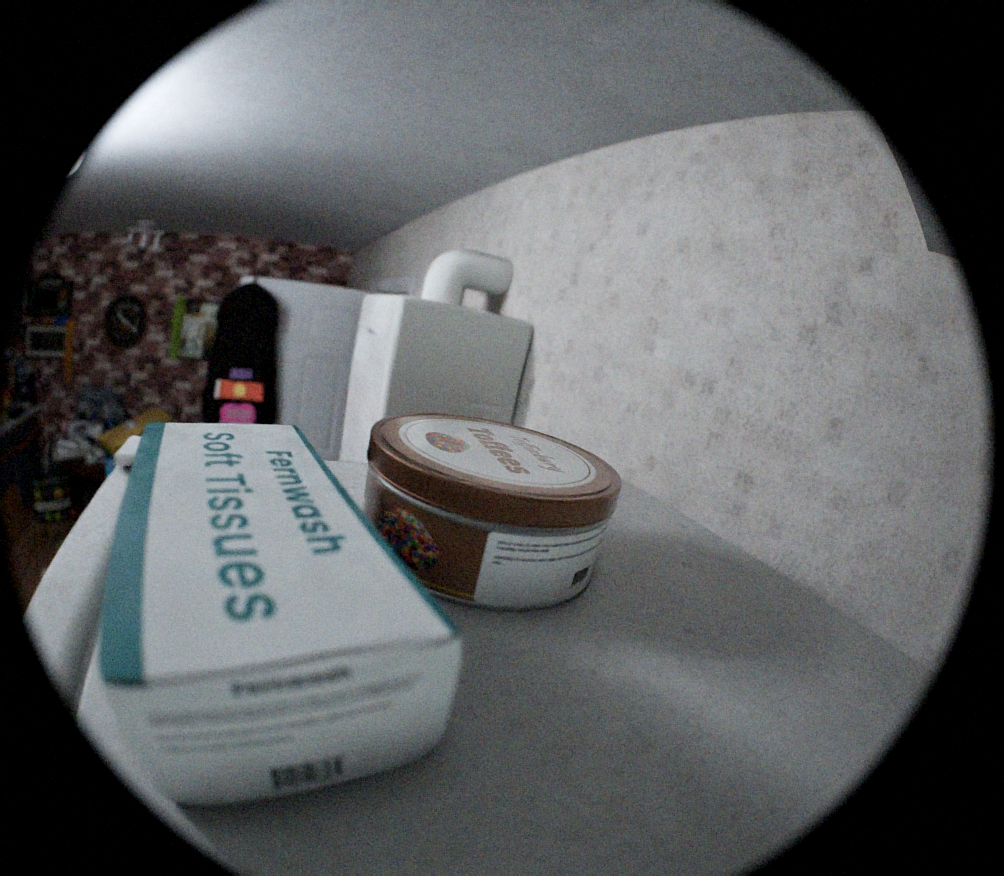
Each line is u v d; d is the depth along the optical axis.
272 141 0.891
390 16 0.375
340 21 0.379
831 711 0.184
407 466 0.259
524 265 0.994
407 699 0.127
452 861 0.101
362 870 0.089
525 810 0.130
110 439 2.275
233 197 1.554
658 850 0.109
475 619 0.254
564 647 0.242
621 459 0.699
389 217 1.872
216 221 2.189
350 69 0.534
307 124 0.788
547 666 0.223
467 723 0.173
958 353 0.242
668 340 0.621
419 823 0.116
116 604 0.091
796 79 0.299
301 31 0.392
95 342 2.530
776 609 0.314
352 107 0.701
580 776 0.150
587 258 0.793
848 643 0.261
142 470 0.172
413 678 0.126
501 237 1.103
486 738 0.166
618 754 0.164
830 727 0.170
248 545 0.148
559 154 0.838
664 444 0.622
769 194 0.443
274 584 0.132
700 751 0.165
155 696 0.074
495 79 0.550
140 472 0.170
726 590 0.340
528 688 0.203
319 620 0.122
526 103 0.623
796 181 0.401
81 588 0.161
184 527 0.144
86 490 2.494
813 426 0.414
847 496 0.368
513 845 0.112
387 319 0.863
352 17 0.371
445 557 0.259
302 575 0.142
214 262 2.870
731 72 0.353
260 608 0.118
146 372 2.862
